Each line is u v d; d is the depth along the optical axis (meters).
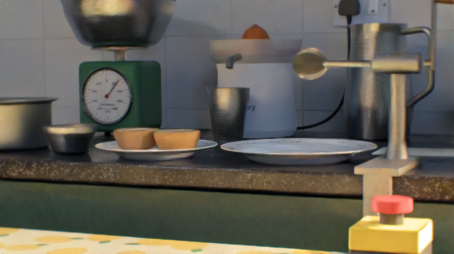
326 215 1.161
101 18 1.620
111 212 1.287
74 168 1.274
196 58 1.846
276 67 1.524
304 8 1.747
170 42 1.866
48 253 1.017
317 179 1.134
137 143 1.322
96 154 1.367
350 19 1.686
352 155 1.238
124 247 1.045
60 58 1.974
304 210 1.172
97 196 1.294
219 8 1.817
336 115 1.740
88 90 1.696
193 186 1.204
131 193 1.271
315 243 1.170
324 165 1.200
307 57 1.220
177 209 1.245
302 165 1.202
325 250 1.166
